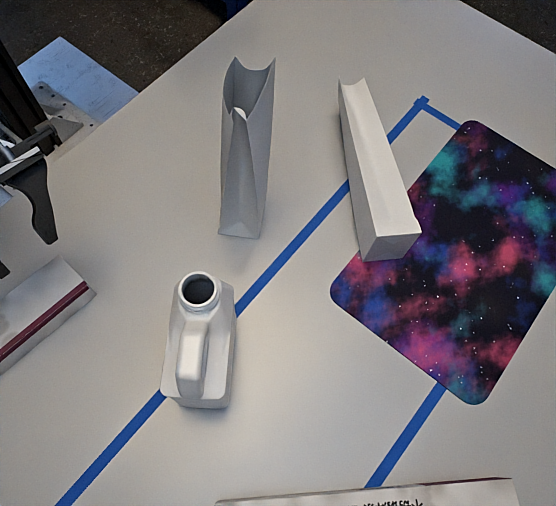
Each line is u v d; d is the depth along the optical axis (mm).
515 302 615
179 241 631
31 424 536
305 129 710
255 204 554
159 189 660
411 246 640
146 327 585
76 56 1050
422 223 654
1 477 515
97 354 570
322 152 696
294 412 554
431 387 572
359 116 643
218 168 677
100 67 1041
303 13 803
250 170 501
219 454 533
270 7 805
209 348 457
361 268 624
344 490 512
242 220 615
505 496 492
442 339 592
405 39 790
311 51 771
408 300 610
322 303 607
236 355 576
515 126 730
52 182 657
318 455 537
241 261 624
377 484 528
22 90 809
